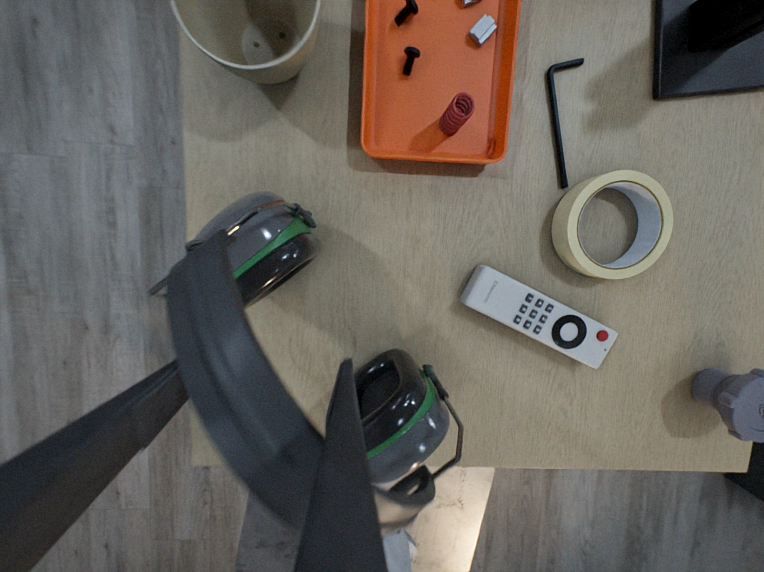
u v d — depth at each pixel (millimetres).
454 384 327
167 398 111
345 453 80
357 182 298
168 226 1006
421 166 299
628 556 1230
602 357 308
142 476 1101
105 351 1044
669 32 288
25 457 77
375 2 277
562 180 303
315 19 216
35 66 936
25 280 1006
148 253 1013
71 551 1121
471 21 284
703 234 320
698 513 1221
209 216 296
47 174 972
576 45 293
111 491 1102
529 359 328
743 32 270
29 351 1032
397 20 274
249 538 518
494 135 293
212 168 291
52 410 1059
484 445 337
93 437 85
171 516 1124
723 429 348
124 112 961
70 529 1112
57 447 80
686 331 332
